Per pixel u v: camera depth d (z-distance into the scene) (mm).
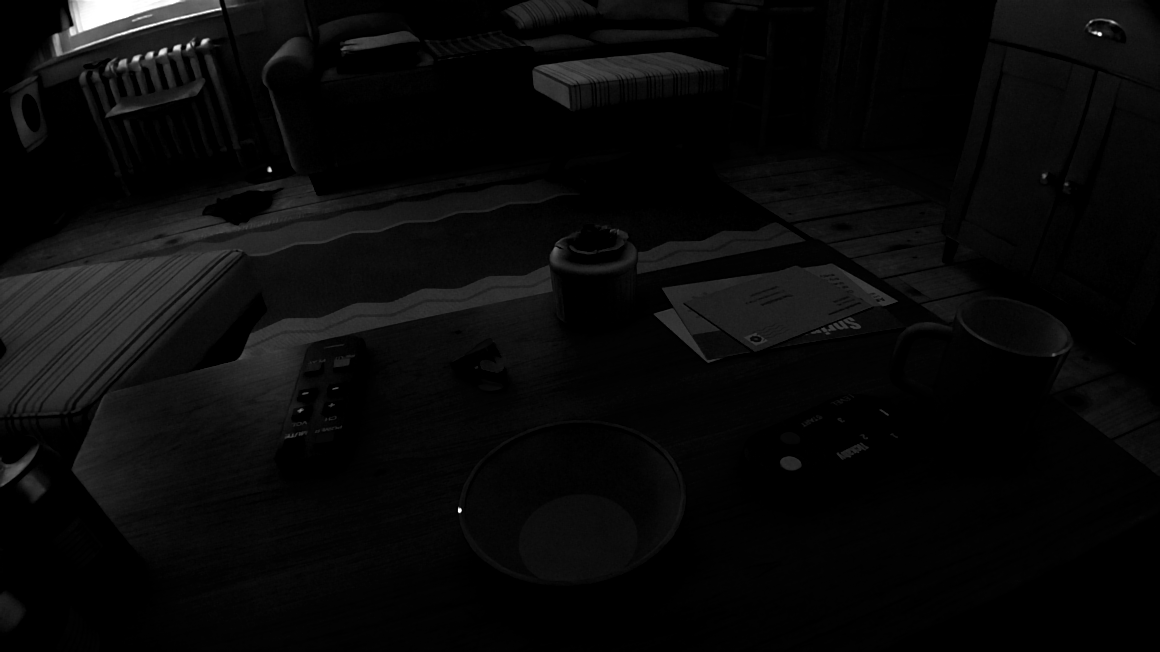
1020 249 1409
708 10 2567
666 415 506
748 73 2603
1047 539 390
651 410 511
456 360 548
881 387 524
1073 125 1184
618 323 615
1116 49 1032
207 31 2480
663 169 2266
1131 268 1163
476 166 2524
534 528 410
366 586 385
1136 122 1056
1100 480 428
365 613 370
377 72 2127
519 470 416
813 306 623
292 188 2466
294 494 451
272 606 375
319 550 409
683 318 618
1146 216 1100
